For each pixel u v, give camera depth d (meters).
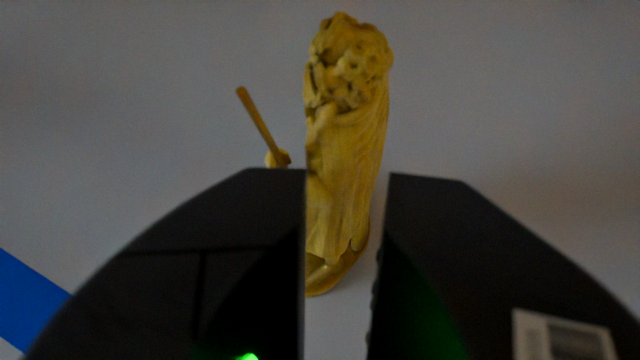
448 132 0.285
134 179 0.272
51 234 0.258
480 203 0.084
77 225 0.260
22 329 0.237
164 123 0.288
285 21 0.322
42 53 0.311
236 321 0.061
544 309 0.056
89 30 0.319
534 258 0.067
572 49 0.312
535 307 0.056
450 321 0.054
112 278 0.058
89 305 0.054
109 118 0.290
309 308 0.242
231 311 0.059
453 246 0.069
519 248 0.069
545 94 0.297
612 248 0.255
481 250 0.068
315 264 0.245
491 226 0.076
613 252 0.254
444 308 0.056
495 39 0.316
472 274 0.062
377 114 0.157
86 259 0.252
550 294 0.059
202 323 0.052
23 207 0.265
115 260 0.062
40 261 0.252
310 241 0.204
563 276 0.063
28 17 0.325
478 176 0.273
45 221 0.261
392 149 0.280
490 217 0.079
